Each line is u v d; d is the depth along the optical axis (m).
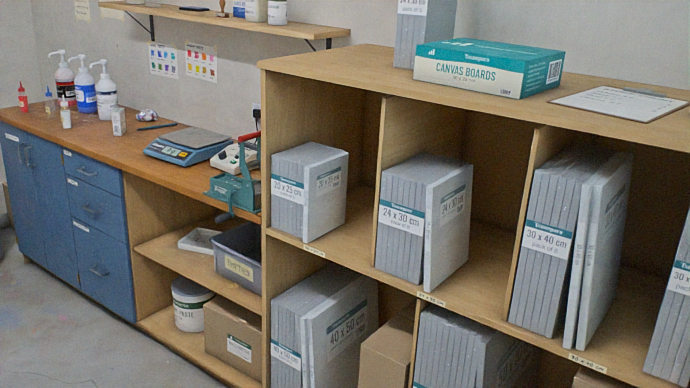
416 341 1.672
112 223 2.578
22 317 2.873
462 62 1.442
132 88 3.136
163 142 2.454
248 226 2.501
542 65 1.415
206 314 2.446
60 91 3.094
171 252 2.546
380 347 1.780
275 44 2.435
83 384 2.457
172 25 2.799
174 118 2.986
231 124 2.736
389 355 1.747
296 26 2.190
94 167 2.541
